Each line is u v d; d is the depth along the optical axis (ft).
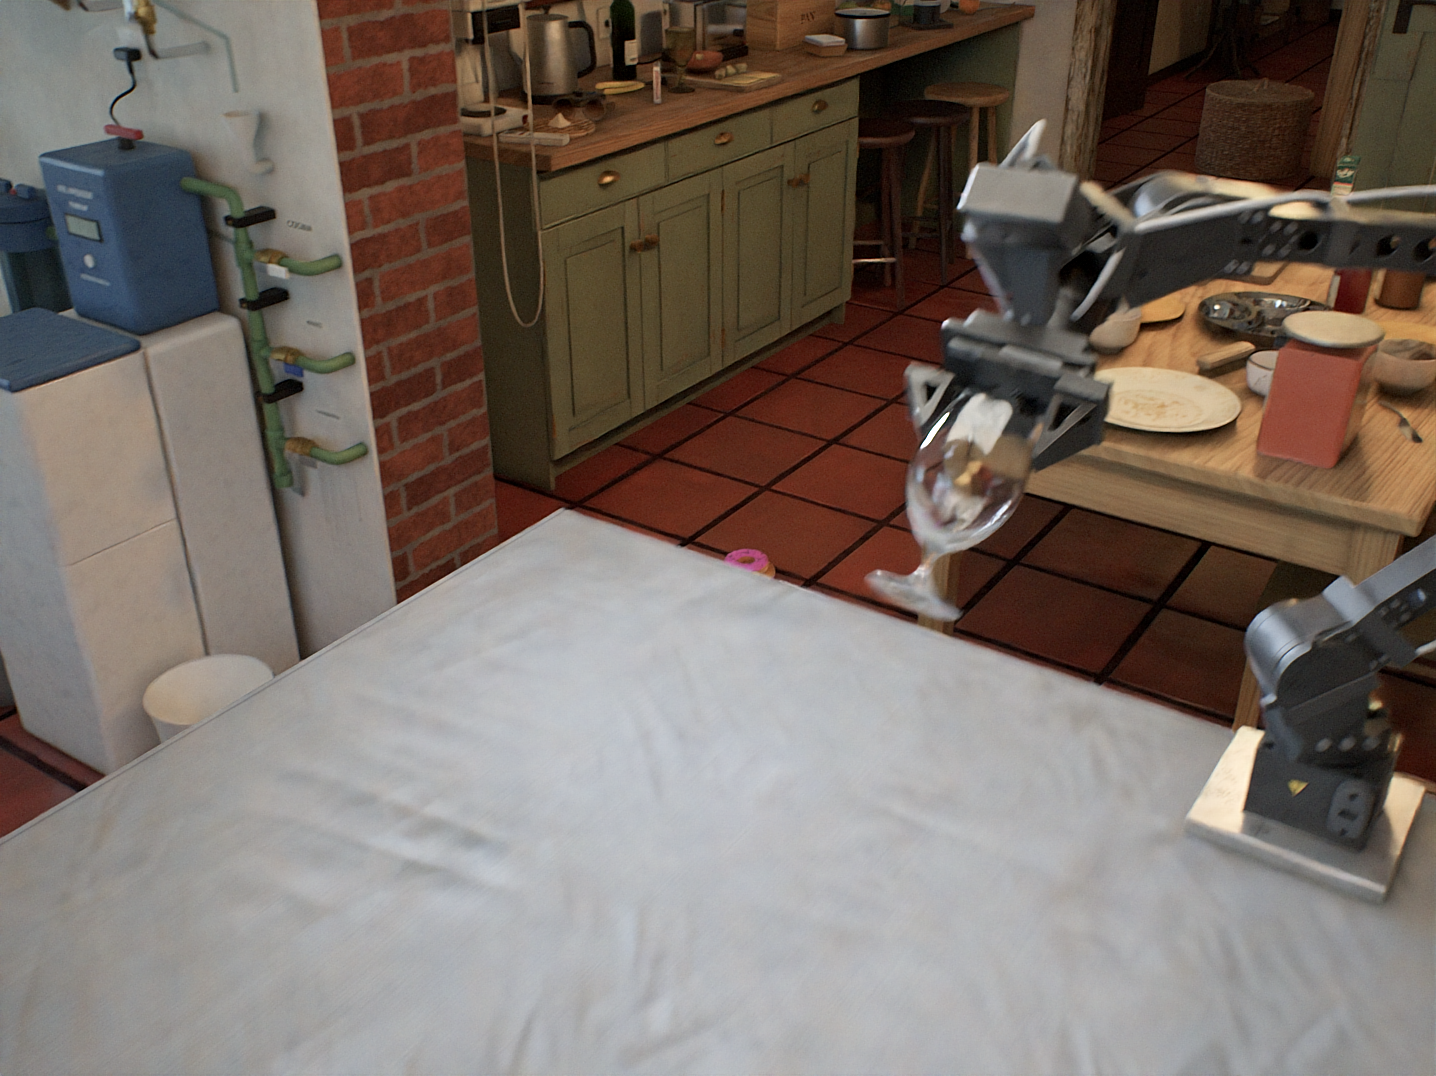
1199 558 11.302
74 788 8.796
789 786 4.121
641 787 4.119
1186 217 2.956
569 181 11.374
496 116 11.545
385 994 3.429
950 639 4.817
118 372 8.008
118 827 3.978
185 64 8.155
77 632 8.276
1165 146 23.568
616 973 3.484
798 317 15.061
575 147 11.086
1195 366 8.198
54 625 8.390
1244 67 29.696
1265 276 9.436
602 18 13.942
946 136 16.554
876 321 16.180
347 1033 3.325
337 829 3.963
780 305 14.689
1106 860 3.840
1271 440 7.105
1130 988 3.439
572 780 4.149
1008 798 4.071
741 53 14.498
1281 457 7.099
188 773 4.189
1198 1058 3.255
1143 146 23.582
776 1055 3.261
